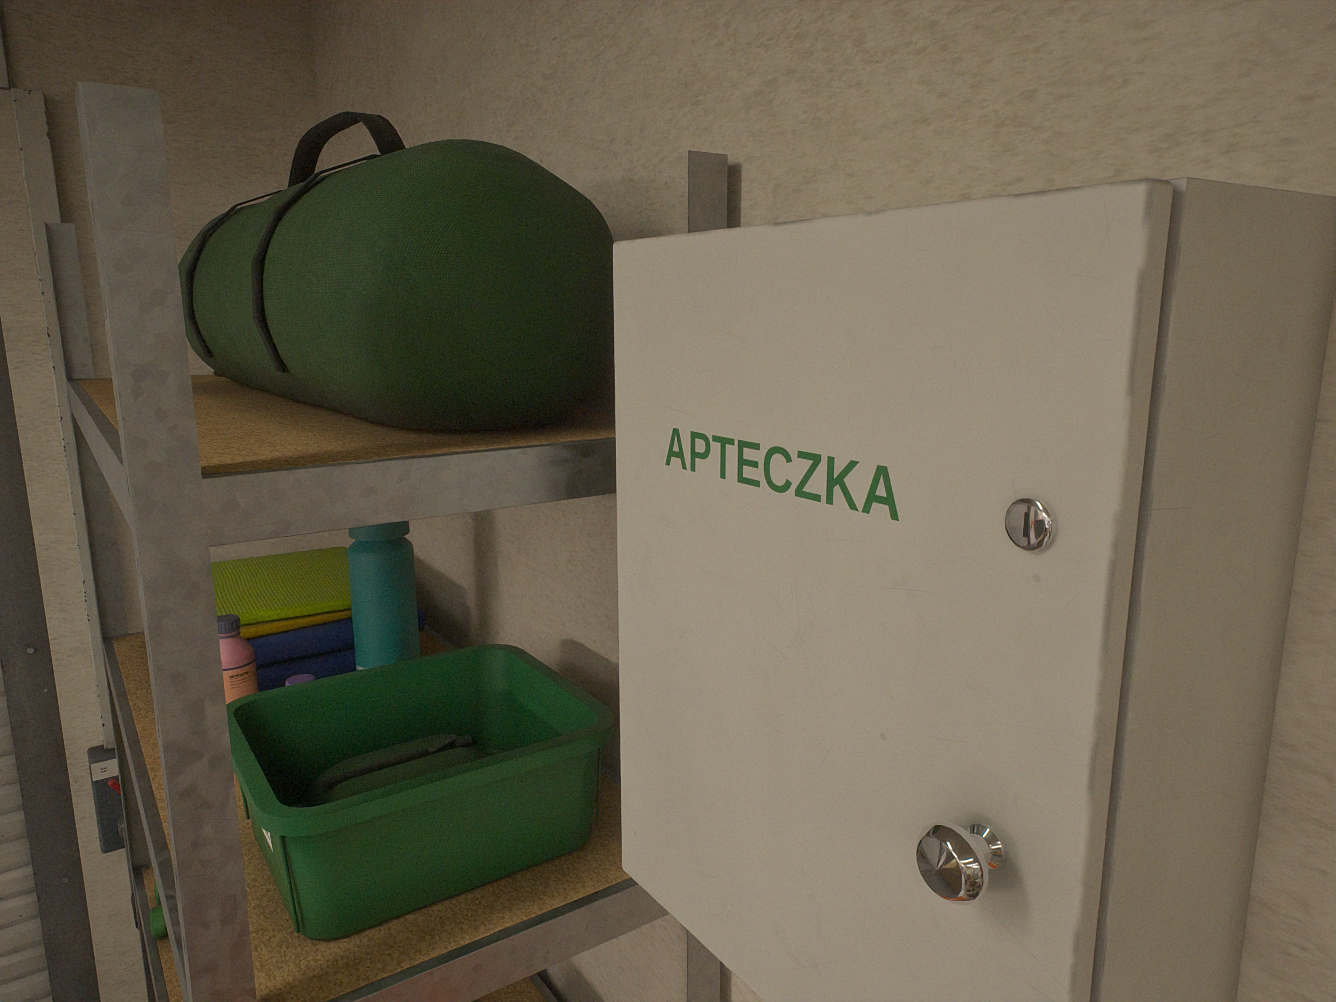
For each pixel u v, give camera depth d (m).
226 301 0.898
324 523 0.586
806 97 0.652
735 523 0.531
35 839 1.694
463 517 1.294
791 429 0.482
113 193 0.493
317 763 0.905
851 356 0.441
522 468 0.656
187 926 0.579
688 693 0.594
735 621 0.543
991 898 0.410
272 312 0.765
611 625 0.977
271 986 0.668
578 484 0.684
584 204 0.716
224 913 0.590
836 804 0.488
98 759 1.555
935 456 0.406
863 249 0.427
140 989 1.718
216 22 1.526
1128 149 0.471
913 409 0.413
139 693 1.177
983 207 0.372
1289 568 0.427
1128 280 0.327
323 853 0.689
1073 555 0.357
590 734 0.790
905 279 0.408
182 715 0.556
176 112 1.516
